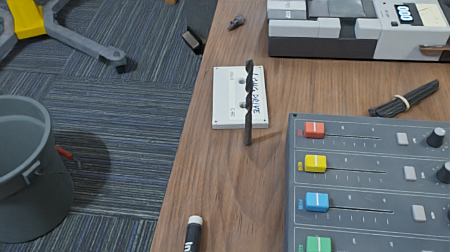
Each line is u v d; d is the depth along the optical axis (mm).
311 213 344
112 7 2031
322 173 371
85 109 1558
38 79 1679
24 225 1135
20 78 1685
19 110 1198
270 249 375
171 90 1620
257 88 506
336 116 418
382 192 356
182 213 401
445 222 336
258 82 513
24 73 1706
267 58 559
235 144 459
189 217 398
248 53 567
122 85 1645
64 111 1553
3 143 1258
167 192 418
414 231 331
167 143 1438
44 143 1047
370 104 496
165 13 1986
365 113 487
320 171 368
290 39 533
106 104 1574
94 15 1987
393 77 528
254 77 519
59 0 1903
